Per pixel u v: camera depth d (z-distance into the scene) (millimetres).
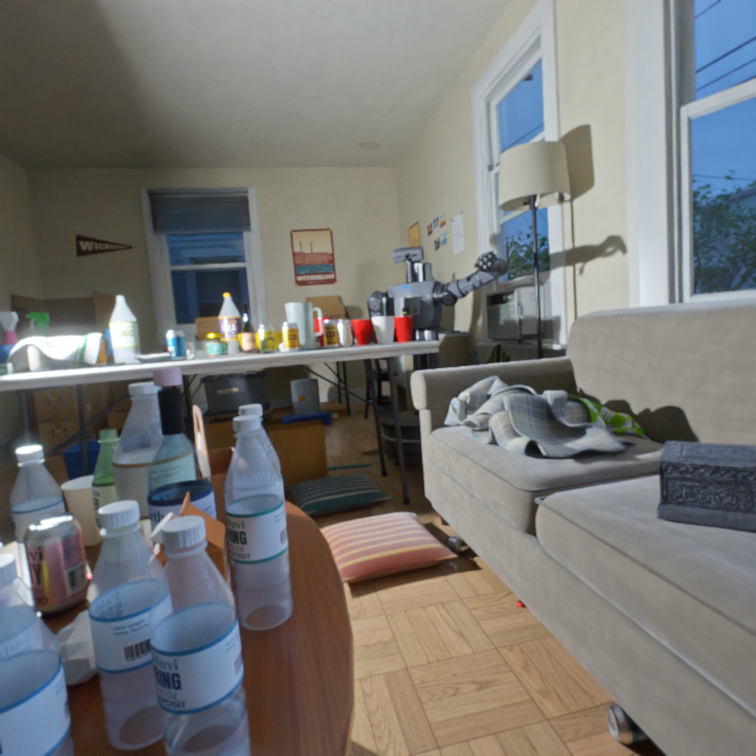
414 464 2851
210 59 3098
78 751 417
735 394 1266
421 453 2695
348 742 416
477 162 3329
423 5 2735
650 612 726
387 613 1372
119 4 2544
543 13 2437
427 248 4593
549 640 1205
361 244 5396
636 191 1993
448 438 1655
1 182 4197
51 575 625
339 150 4802
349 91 3645
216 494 818
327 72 3357
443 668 1135
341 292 5391
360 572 1509
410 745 932
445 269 4179
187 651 348
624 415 1532
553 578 1037
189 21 2720
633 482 1070
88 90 3354
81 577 653
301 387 4251
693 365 1403
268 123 4081
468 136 3477
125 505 424
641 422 1571
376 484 2534
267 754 399
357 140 4586
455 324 4071
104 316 4534
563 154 2202
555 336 2603
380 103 3875
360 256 5404
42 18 2605
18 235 4400
